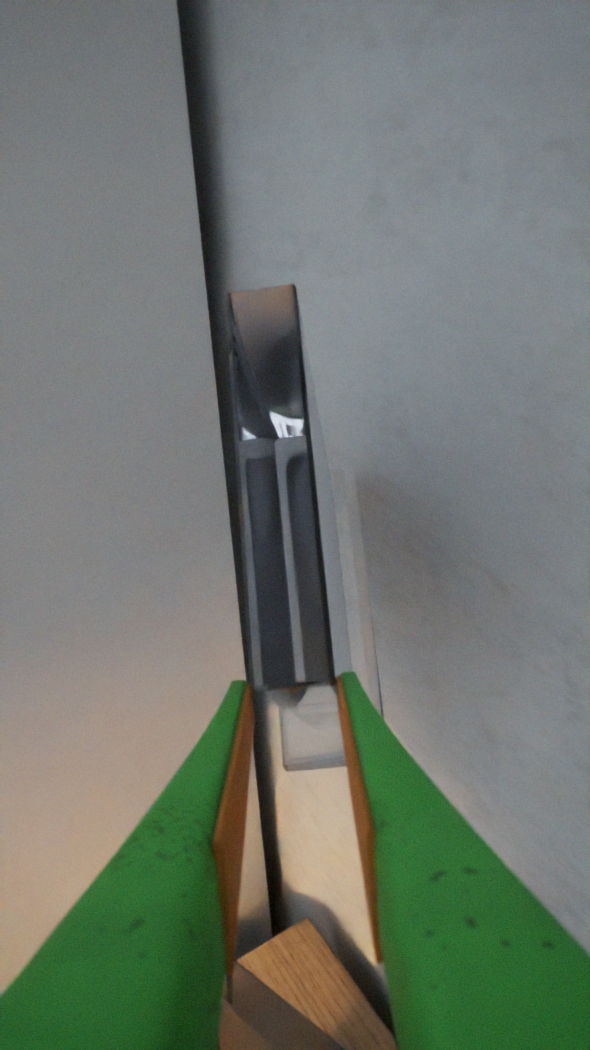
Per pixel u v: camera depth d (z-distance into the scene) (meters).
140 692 0.505
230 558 0.504
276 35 0.335
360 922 0.553
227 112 0.388
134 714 0.509
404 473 0.347
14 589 0.428
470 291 0.279
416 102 0.275
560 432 0.262
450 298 0.289
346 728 0.140
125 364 0.414
